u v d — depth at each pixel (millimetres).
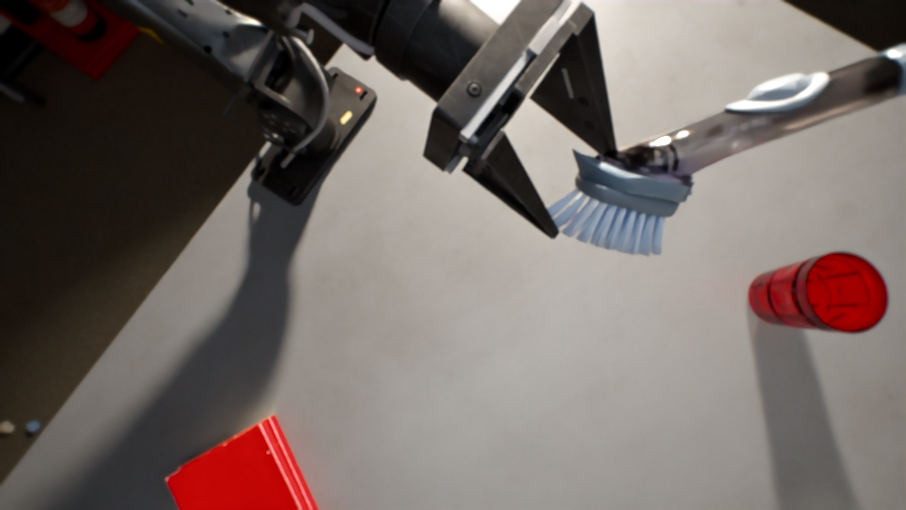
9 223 1416
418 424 476
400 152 528
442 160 253
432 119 211
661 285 502
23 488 464
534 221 272
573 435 474
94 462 468
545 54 209
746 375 485
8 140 1463
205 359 487
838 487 466
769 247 510
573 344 491
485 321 495
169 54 1518
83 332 1358
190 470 438
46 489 464
